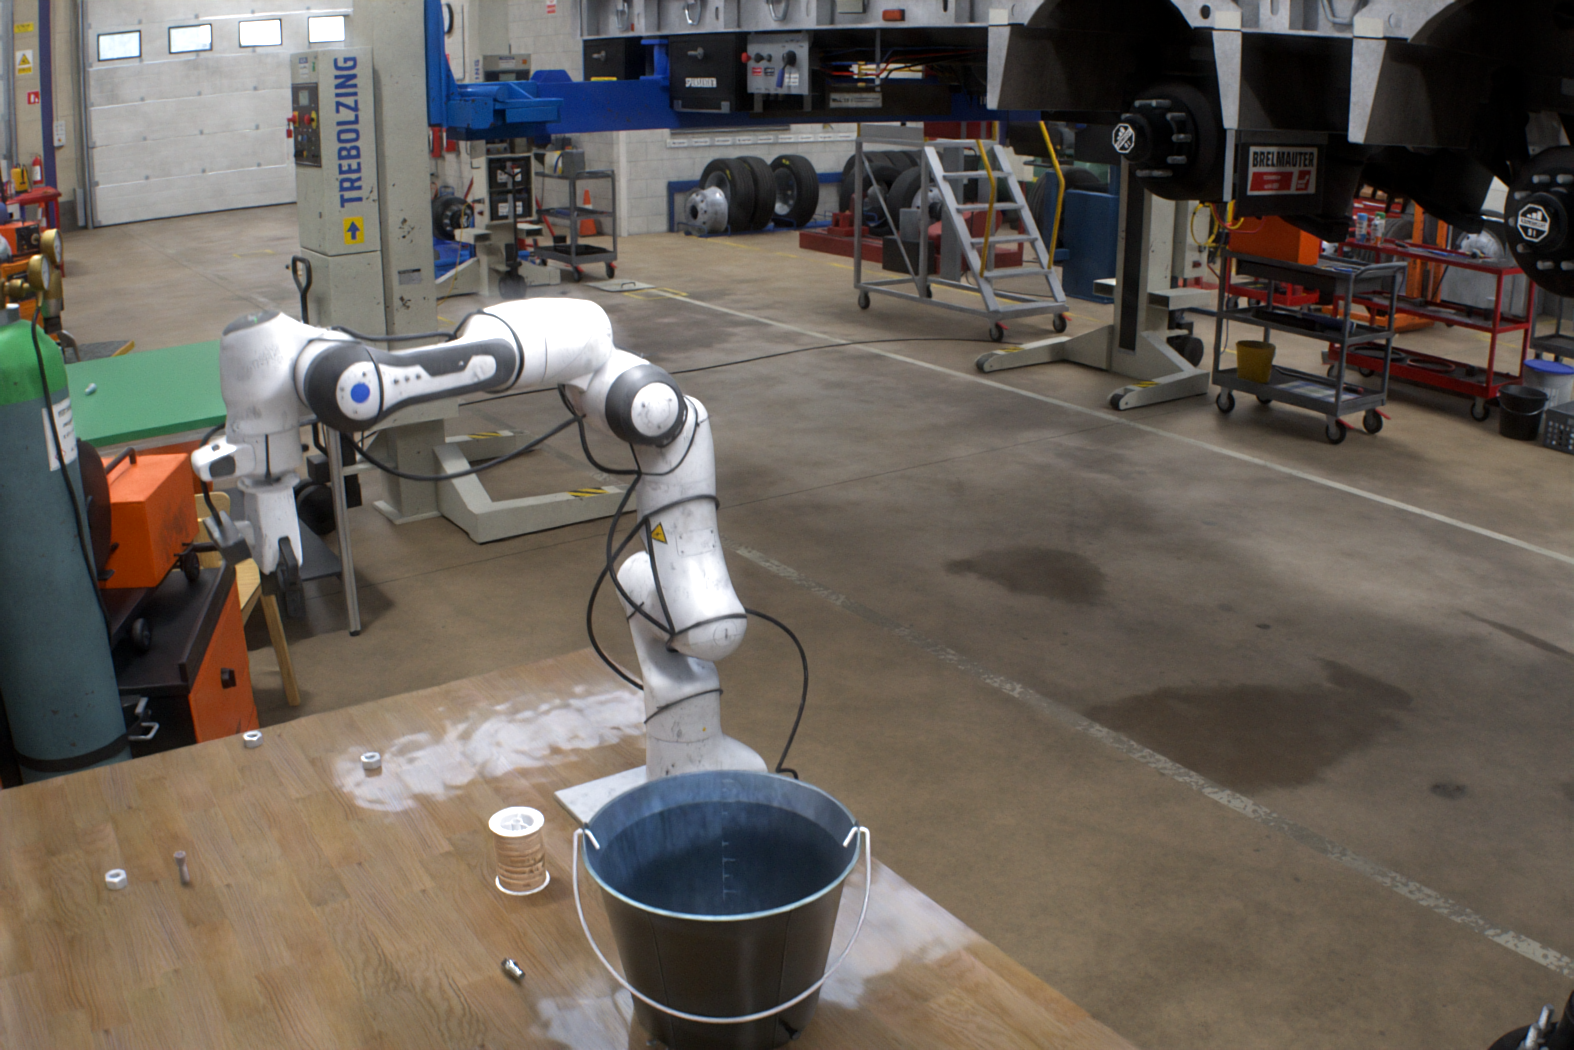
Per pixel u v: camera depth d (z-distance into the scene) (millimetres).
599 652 1950
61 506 2184
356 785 2107
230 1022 1538
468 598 4839
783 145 15415
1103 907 3075
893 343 9117
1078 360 8534
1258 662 4347
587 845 1543
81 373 4651
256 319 1469
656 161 14515
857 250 10188
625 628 4603
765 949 1454
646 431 1713
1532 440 7053
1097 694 4138
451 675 4234
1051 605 4813
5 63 15979
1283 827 3383
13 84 16178
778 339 9217
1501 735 3816
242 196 18660
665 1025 1527
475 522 5334
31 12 16032
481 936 1743
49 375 2126
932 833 3393
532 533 5500
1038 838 3366
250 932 1719
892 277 11831
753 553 5296
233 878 1839
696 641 1833
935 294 11011
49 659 2216
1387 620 4667
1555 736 3792
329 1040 1524
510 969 1657
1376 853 3246
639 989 1531
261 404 1480
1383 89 3159
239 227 16494
